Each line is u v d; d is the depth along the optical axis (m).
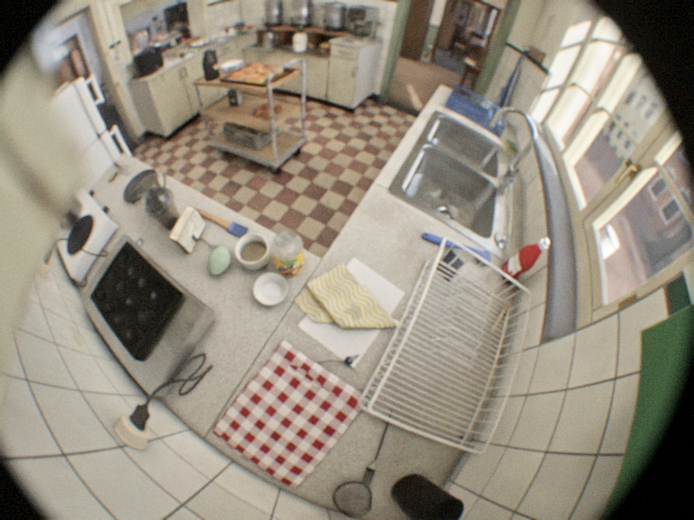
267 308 0.627
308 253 0.698
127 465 0.188
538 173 0.763
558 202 0.622
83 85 0.449
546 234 0.607
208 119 2.417
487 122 1.064
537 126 0.926
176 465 0.287
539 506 0.136
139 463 0.215
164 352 0.478
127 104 1.710
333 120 2.410
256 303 0.631
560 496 0.114
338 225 1.822
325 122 2.385
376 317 0.610
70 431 0.139
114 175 0.813
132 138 2.244
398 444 0.492
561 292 0.464
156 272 0.529
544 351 0.416
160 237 0.699
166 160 2.105
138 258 0.545
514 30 0.944
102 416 0.241
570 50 0.402
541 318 0.489
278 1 1.605
